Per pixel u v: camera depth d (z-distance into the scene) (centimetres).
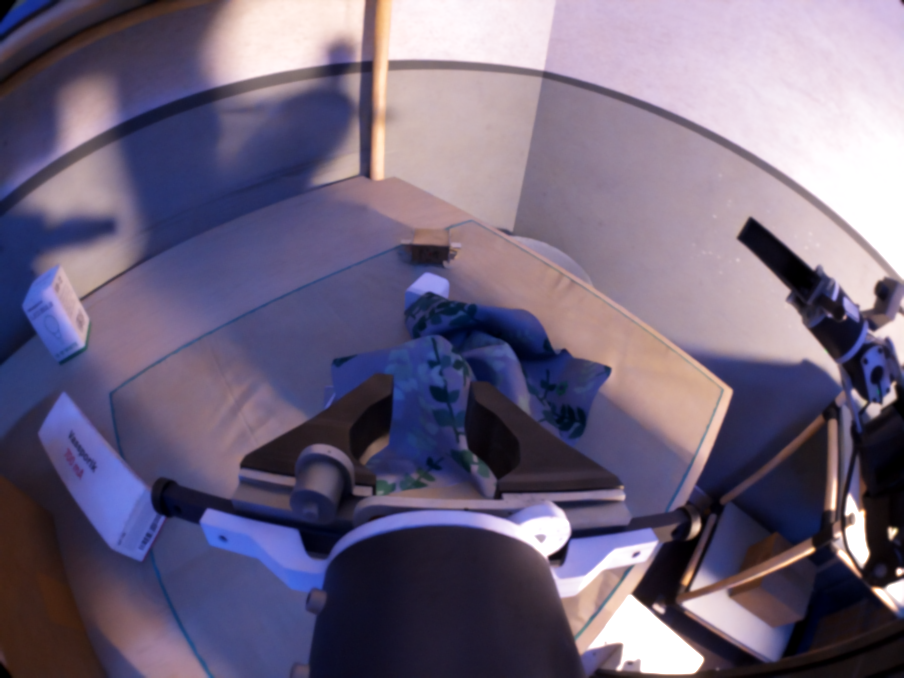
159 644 13.2
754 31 37.2
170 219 46.0
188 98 35.8
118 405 26.9
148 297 38.9
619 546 8.8
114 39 18.7
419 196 63.3
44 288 22.1
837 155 38.1
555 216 109.6
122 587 15.2
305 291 42.1
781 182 53.7
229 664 14.4
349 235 51.9
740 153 58.6
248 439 27.9
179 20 25.0
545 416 29.8
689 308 88.9
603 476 11.0
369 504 7.5
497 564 5.9
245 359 34.0
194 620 15.9
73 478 16.4
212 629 16.0
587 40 69.8
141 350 32.6
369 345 37.1
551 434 13.4
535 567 6.4
